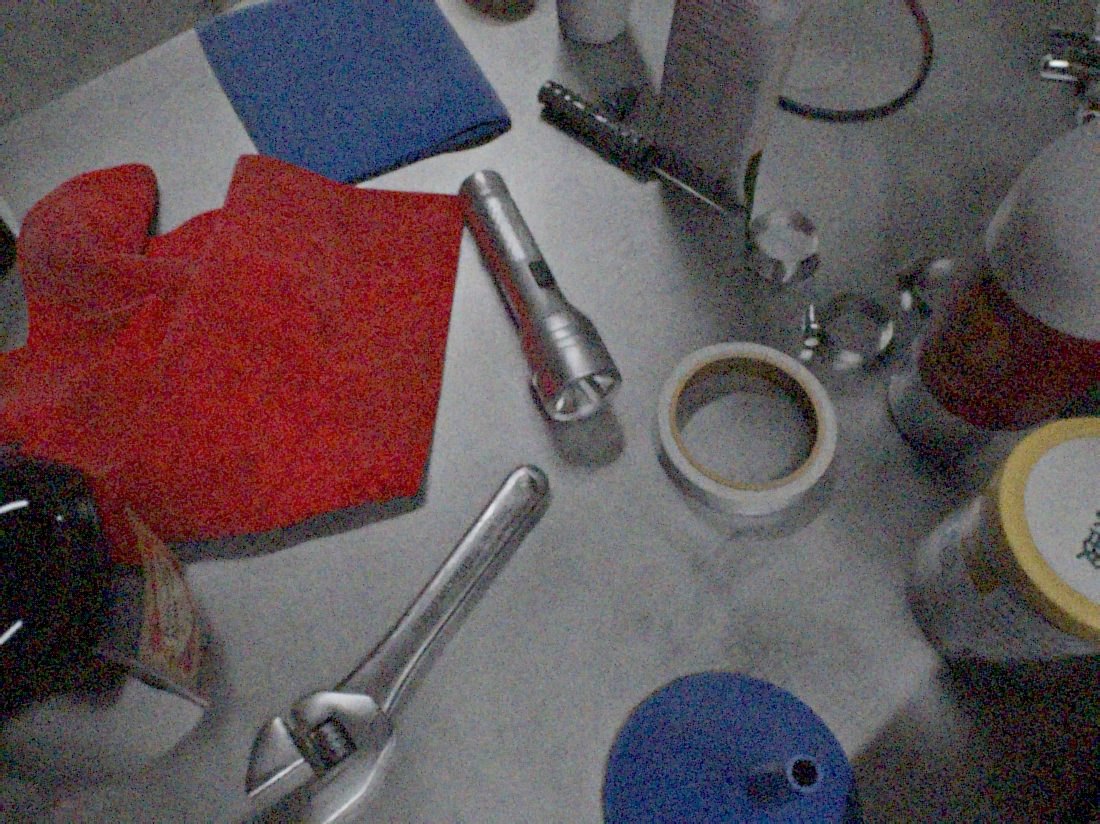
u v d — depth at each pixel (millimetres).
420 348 518
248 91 606
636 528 476
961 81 634
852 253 562
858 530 478
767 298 545
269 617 450
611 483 487
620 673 441
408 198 569
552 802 414
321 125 593
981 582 392
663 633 451
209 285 475
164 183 575
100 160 583
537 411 506
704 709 405
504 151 594
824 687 441
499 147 596
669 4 663
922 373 466
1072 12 670
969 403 445
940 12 667
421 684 437
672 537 474
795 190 585
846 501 486
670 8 661
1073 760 428
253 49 624
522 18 653
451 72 602
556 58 635
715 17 450
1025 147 607
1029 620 375
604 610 456
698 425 505
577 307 539
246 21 637
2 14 1860
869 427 507
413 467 475
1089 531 366
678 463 474
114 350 475
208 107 606
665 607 457
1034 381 411
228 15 639
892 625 455
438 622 441
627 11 630
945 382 449
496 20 651
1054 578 356
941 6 670
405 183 580
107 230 506
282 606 453
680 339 530
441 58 608
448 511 478
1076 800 597
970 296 411
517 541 471
